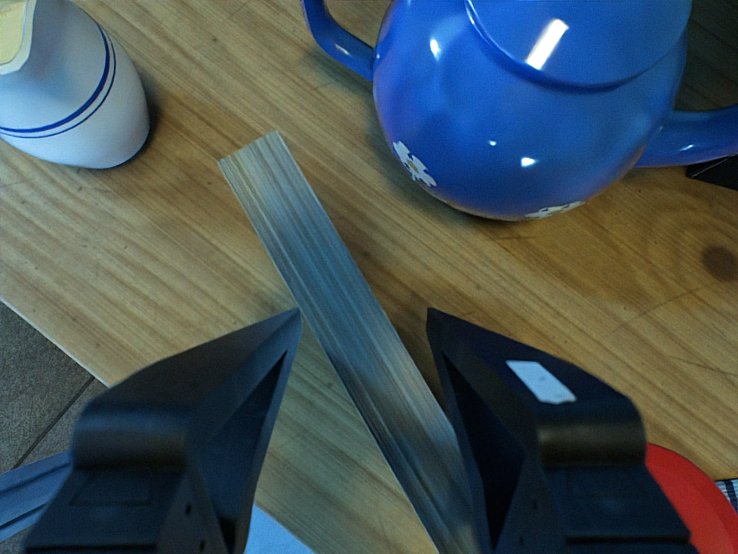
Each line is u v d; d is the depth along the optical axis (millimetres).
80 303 227
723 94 268
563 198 178
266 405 114
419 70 160
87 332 225
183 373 84
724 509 172
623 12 133
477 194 180
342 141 249
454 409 118
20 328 1063
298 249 130
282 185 133
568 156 158
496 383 87
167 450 68
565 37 134
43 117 178
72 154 201
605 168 167
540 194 174
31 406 1038
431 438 124
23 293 226
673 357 241
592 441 70
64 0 172
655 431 234
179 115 245
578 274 245
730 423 237
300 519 217
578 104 149
